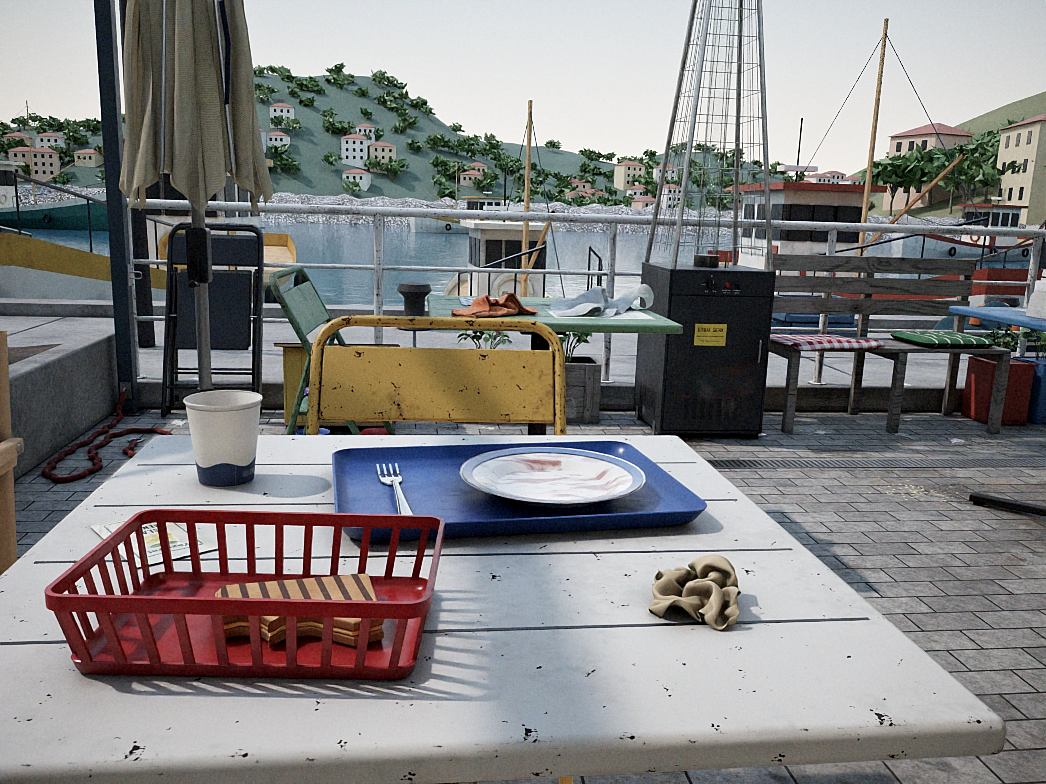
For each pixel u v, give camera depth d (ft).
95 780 1.543
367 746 1.618
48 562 2.369
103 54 12.682
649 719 1.732
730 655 1.995
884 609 7.796
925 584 8.366
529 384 5.079
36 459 10.994
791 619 2.185
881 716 1.770
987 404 15.106
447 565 2.442
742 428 13.516
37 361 11.337
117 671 1.812
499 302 8.178
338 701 1.757
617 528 2.740
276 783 1.588
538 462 3.292
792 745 1.711
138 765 1.554
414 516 2.254
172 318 13.864
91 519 2.696
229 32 8.822
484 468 3.145
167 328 13.778
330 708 1.732
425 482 3.126
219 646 1.790
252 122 9.093
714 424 13.443
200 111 8.680
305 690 1.793
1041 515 10.337
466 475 3.008
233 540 2.568
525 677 1.871
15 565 2.346
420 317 5.139
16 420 10.430
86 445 12.040
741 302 13.090
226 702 1.740
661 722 1.723
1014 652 7.091
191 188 8.718
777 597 2.309
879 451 13.150
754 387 13.399
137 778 1.552
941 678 1.926
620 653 1.987
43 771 1.532
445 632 2.057
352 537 2.564
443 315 8.051
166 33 8.511
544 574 2.404
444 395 5.019
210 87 8.680
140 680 1.809
